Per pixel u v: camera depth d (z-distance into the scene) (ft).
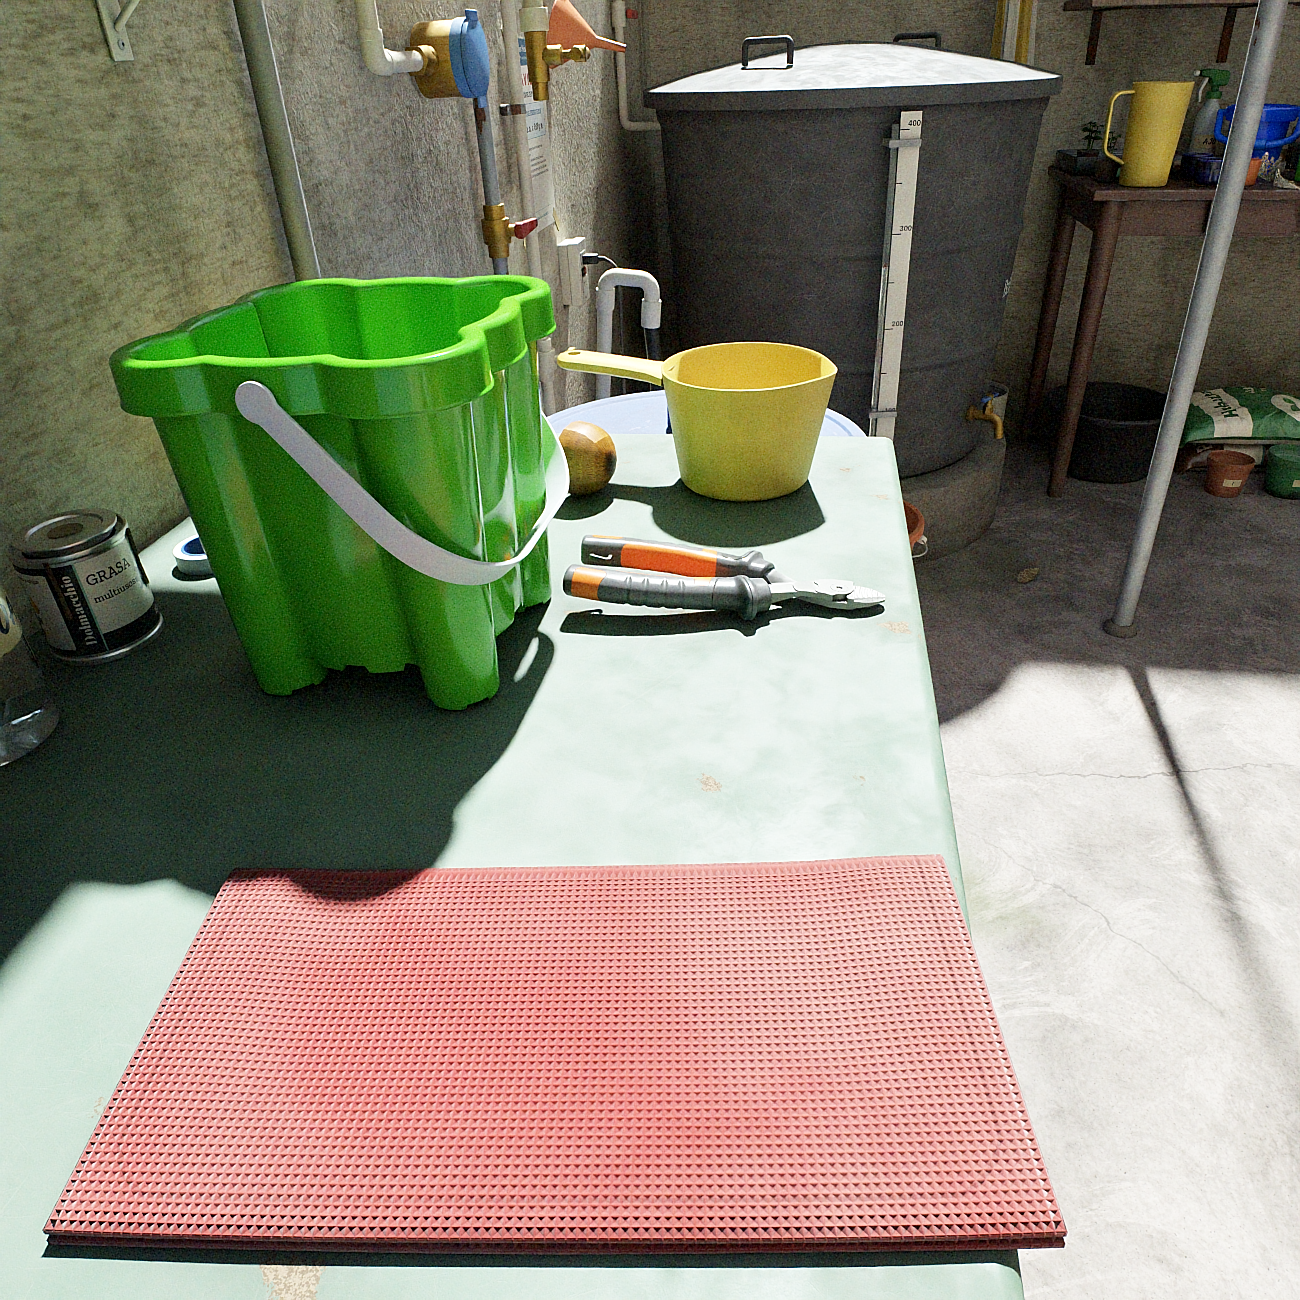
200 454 1.401
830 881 1.230
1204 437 8.720
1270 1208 3.341
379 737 1.569
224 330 1.579
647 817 1.376
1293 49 7.827
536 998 1.101
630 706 1.610
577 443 2.261
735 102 6.034
